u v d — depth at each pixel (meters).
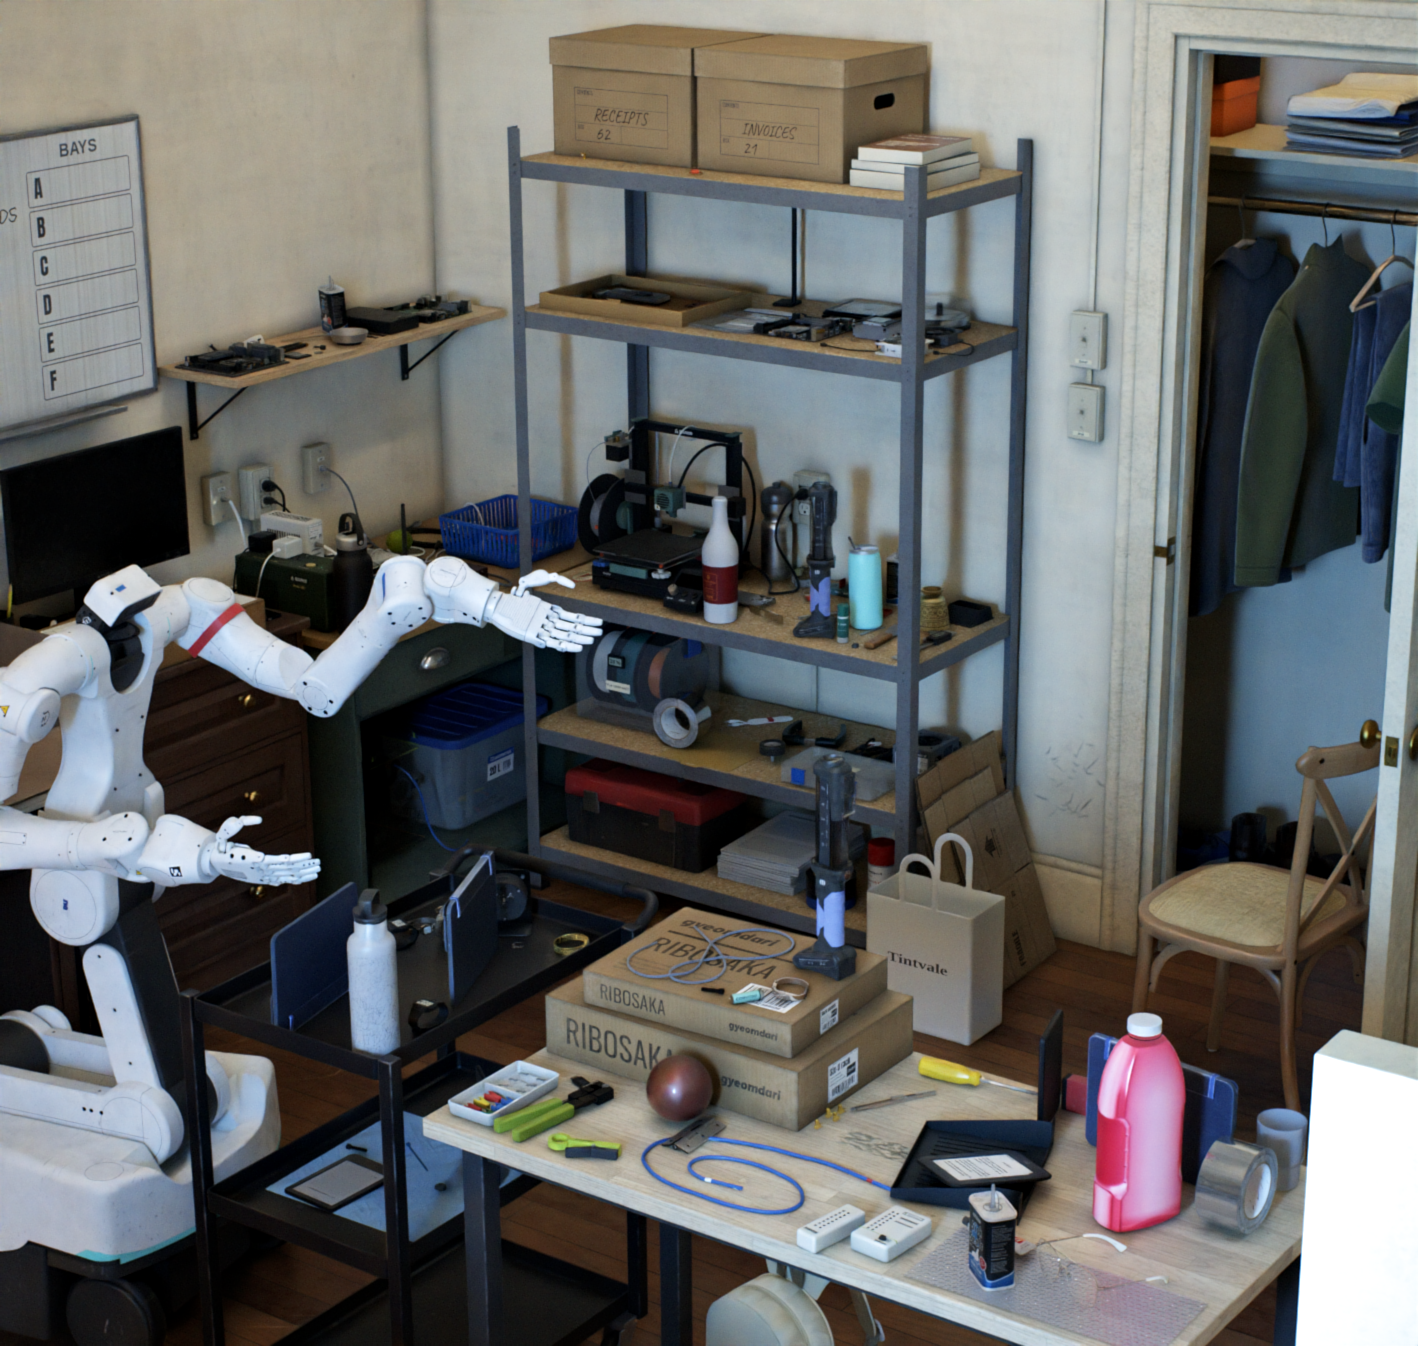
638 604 6.763
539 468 7.400
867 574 6.517
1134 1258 3.985
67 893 5.016
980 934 6.243
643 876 6.919
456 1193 4.763
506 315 7.329
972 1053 6.259
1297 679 7.175
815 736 6.908
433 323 7.127
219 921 6.532
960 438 6.643
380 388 7.336
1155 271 6.232
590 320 6.568
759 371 6.921
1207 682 7.325
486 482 7.517
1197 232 6.223
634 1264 5.038
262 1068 5.370
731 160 6.352
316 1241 4.582
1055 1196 4.149
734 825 6.978
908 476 6.173
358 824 6.706
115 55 6.428
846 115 6.158
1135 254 6.240
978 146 6.415
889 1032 4.512
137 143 6.509
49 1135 5.128
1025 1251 3.979
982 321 6.527
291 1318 5.268
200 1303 5.319
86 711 4.912
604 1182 4.205
